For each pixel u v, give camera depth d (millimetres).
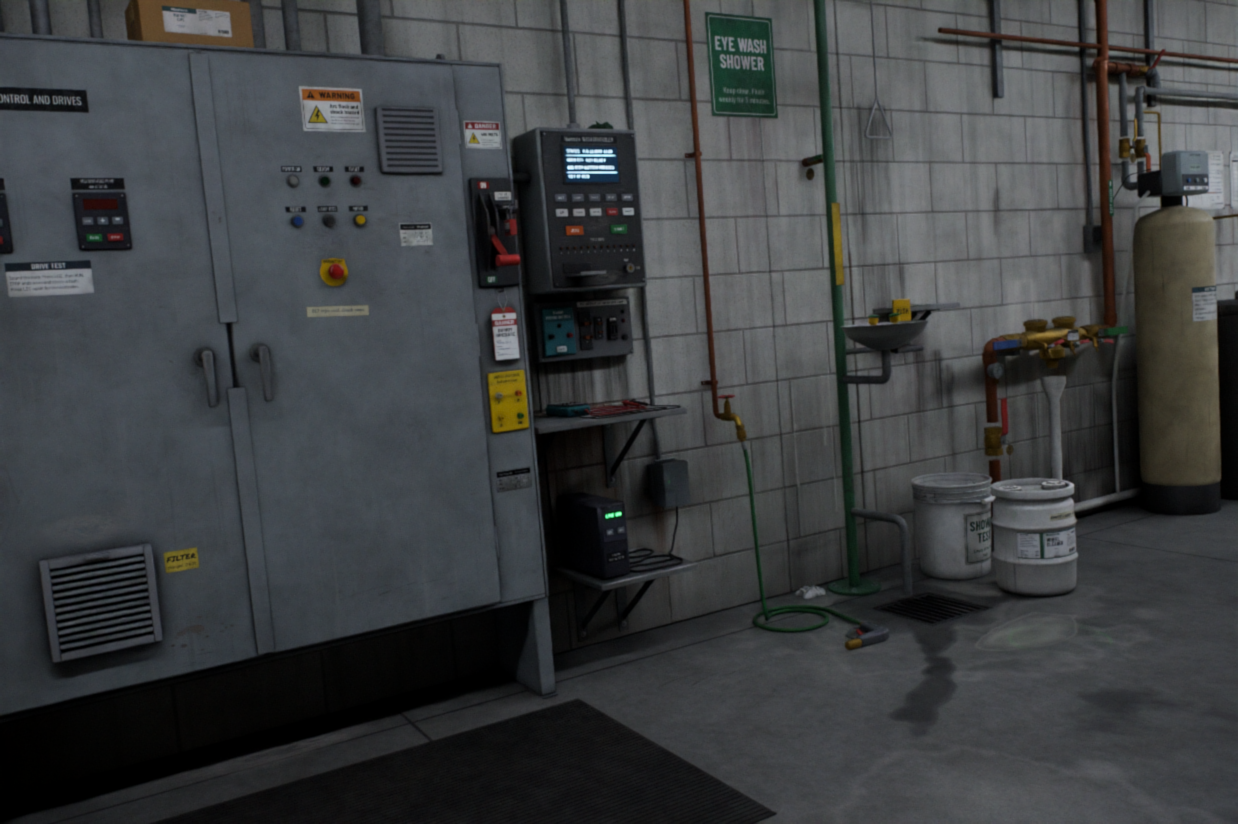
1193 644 3036
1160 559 3970
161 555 2448
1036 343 4336
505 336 2887
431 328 2772
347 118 2635
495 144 2872
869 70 4022
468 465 2842
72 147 2321
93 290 2353
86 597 2339
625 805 2308
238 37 2546
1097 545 4255
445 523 2813
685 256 3611
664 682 3075
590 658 3347
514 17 3245
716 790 2348
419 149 2724
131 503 2411
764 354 3808
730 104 3682
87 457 2360
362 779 2556
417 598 2780
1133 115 4895
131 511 2412
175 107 2428
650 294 3543
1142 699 2671
